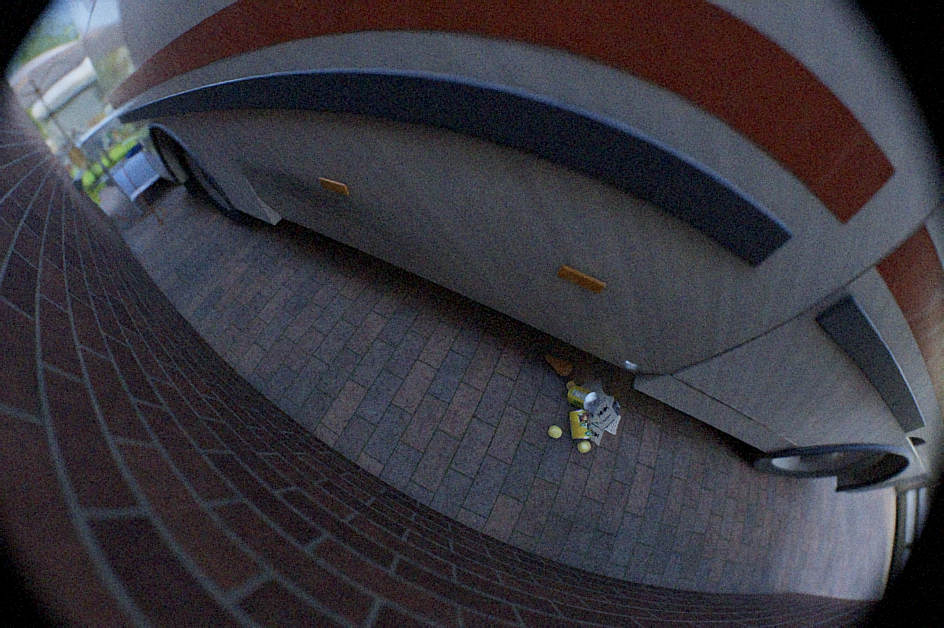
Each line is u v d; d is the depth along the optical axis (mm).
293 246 1241
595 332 553
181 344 626
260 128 465
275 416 717
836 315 173
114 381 211
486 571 415
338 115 370
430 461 806
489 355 1007
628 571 614
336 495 453
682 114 177
